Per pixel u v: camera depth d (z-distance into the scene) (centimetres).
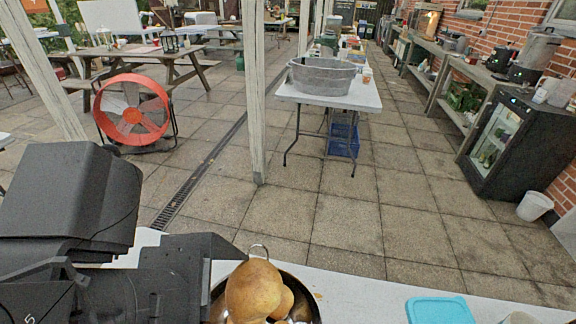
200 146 241.2
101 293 12.1
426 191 196.8
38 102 335.0
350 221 169.1
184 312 17.3
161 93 207.9
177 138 253.0
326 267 139.8
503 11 247.1
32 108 316.8
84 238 11.4
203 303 18.9
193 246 20.0
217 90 375.4
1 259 9.5
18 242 10.2
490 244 153.2
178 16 939.3
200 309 19.3
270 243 152.6
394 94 392.1
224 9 822.4
